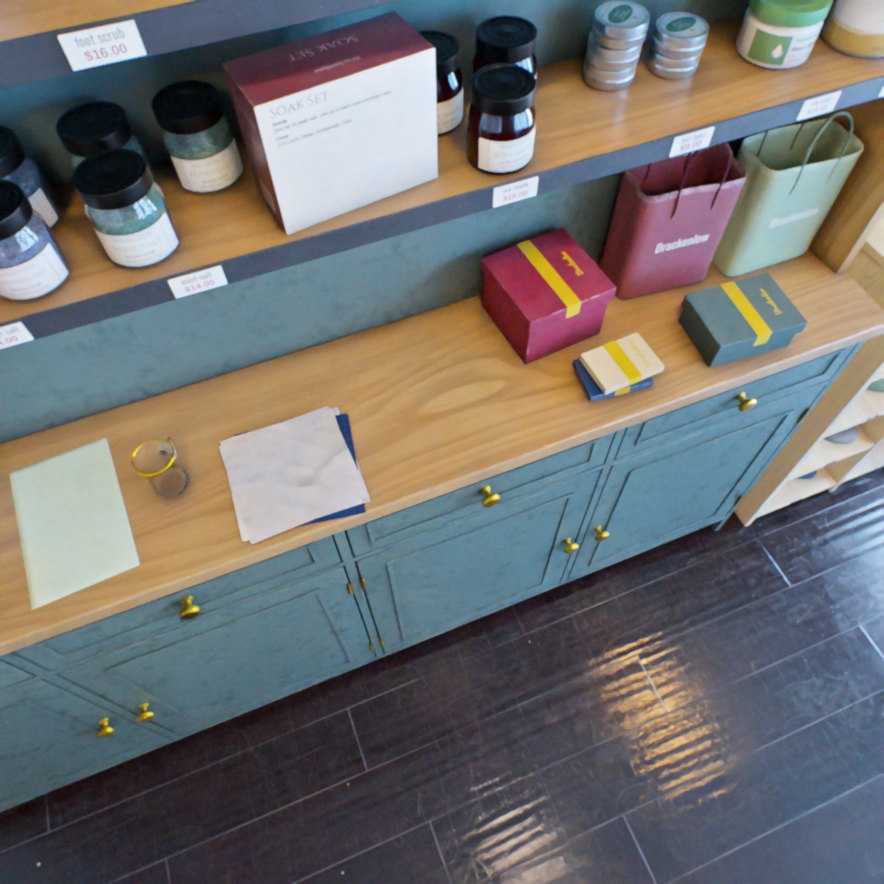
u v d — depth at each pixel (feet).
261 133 2.143
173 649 3.931
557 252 3.745
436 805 5.285
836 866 5.029
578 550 5.356
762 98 2.876
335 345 3.907
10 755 4.277
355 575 4.073
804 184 3.666
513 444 3.537
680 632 5.953
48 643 3.321
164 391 3.754
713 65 3.012
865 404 5.303
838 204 3.947
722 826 5.176
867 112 3.593
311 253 2.526
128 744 4.920
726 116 2.815
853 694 5.658
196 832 5.218
